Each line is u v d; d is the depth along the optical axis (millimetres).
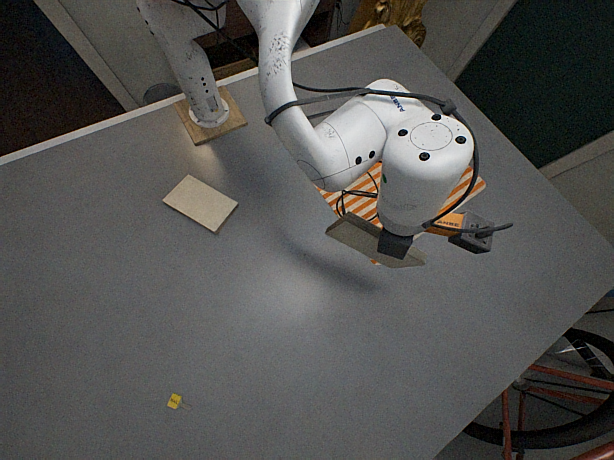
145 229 619
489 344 594
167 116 737
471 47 1593
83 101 1679
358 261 636
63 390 497
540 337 609
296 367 545
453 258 660
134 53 1301
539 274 665
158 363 526
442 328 598
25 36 1827
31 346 518
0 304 539
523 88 1469
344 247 646
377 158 246
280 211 665
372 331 582
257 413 511
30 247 583
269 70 202
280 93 201
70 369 510
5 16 1876
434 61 1866
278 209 666
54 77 1725
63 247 589
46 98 1663
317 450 498
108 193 643
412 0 1039
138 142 700
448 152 186
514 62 1447
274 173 702
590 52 1181
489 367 577
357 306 599
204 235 626
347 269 627
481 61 1596
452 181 200
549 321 624
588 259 692
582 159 1373
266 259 619
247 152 718
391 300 610
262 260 617
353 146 222
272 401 520
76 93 1696
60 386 499
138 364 522
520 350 595
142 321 550
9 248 578
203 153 705
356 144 222
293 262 622
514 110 1563
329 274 619
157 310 560
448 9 1621
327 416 519
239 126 735
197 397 512
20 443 465
